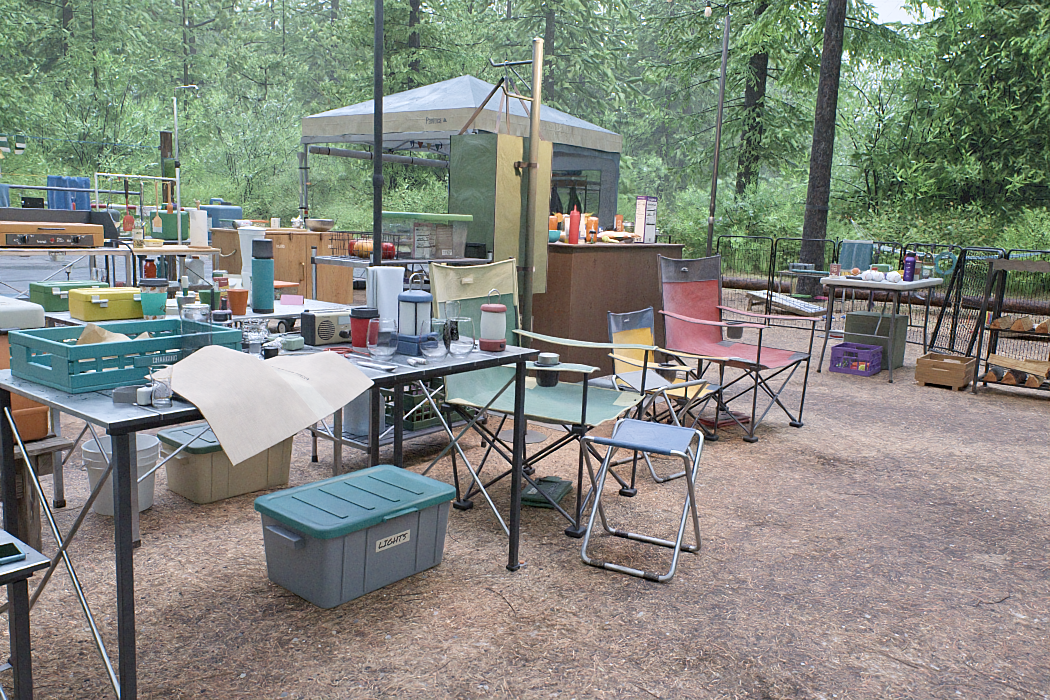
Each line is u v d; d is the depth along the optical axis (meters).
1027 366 5.687
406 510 2.417
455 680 1.976
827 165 12.277
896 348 6.655
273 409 1.735
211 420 1.626
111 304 2.608
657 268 4.990
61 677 1.936
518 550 2.601
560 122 10.603
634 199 30.636
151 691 1.889
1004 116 15.094
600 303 4.539
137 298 2.659
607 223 11.308
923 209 15.675
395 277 2.442
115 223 5.227
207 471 3.046
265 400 1.735
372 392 3.138
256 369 1.780
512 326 3.544
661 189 38.184
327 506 2.414
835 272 6.228
